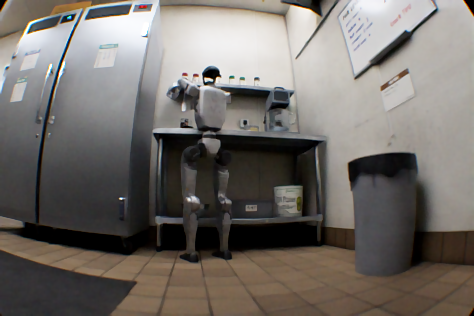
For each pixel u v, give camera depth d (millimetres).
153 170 2351
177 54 2606
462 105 712
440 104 857
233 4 2797
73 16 1653
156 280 981
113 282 847
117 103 1587
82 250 1383
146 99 1963
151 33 1802
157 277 1031
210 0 2708
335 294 758
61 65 1621
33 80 1488
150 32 1765
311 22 2223
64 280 719
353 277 929
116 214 1463
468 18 532
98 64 1609
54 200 1391
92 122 1534
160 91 2499
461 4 539
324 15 1941
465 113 698
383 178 916
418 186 1028
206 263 1413
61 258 1053
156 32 2013
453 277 562
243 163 2508
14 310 339
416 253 966
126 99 1603
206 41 2695
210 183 2420
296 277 1052
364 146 1535
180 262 1403
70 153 1470
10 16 1893
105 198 1467
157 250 1706
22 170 1366
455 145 776
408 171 887
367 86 1468
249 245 2186
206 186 2409
